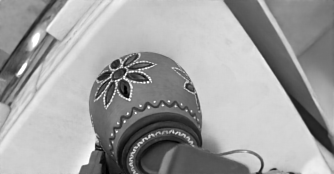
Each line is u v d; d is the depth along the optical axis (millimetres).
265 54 658
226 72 327
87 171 204
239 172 73
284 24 753
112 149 220
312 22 769
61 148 335
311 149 473
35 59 445
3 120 362
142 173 220
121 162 214
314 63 777
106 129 220
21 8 1032
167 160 80
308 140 454
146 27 270
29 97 315
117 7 252
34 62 446
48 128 313
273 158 457
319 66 760
